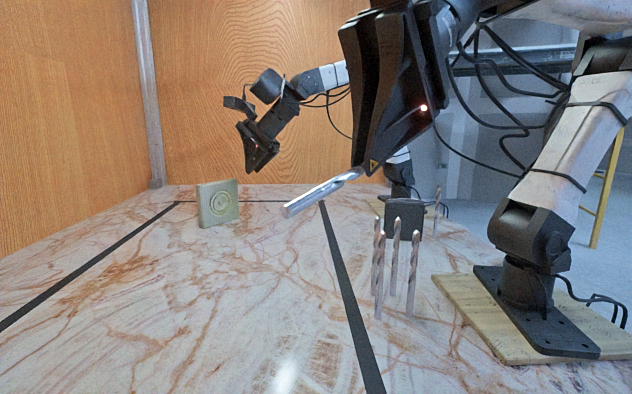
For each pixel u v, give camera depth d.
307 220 0.820
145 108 1.138
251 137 0.690
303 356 0.348
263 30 1.142
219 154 1.237
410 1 0.215
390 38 0.214
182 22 1.116
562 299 0.445
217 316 0.418
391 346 0.365
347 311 0.430
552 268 0.370
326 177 1.293
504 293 0.424
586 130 0.367
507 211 0.409
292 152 1.257
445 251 0.632
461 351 0.357
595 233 2.417
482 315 0.407
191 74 1.159
